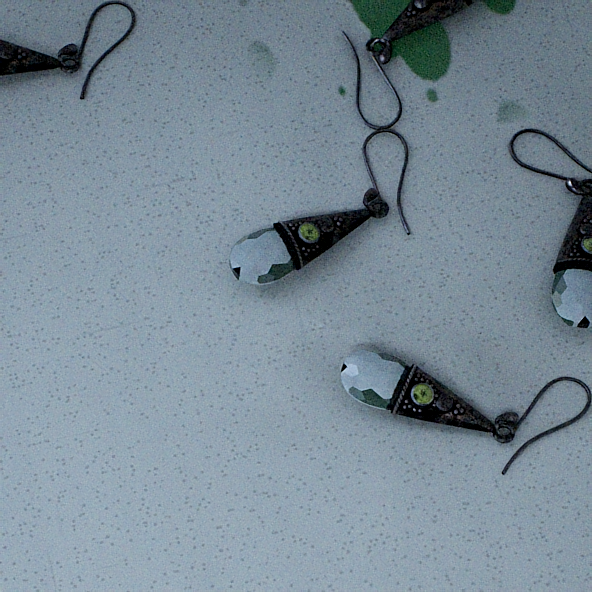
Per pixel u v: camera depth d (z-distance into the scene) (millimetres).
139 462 371
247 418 375
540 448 372
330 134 404
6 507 367
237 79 410
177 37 415
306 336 383
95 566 362
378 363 371
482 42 414
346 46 414
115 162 401
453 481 369
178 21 417
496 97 408
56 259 391
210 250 392
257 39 415
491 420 375
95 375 379
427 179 399
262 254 381
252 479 369
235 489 369
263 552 363
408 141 403
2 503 367
